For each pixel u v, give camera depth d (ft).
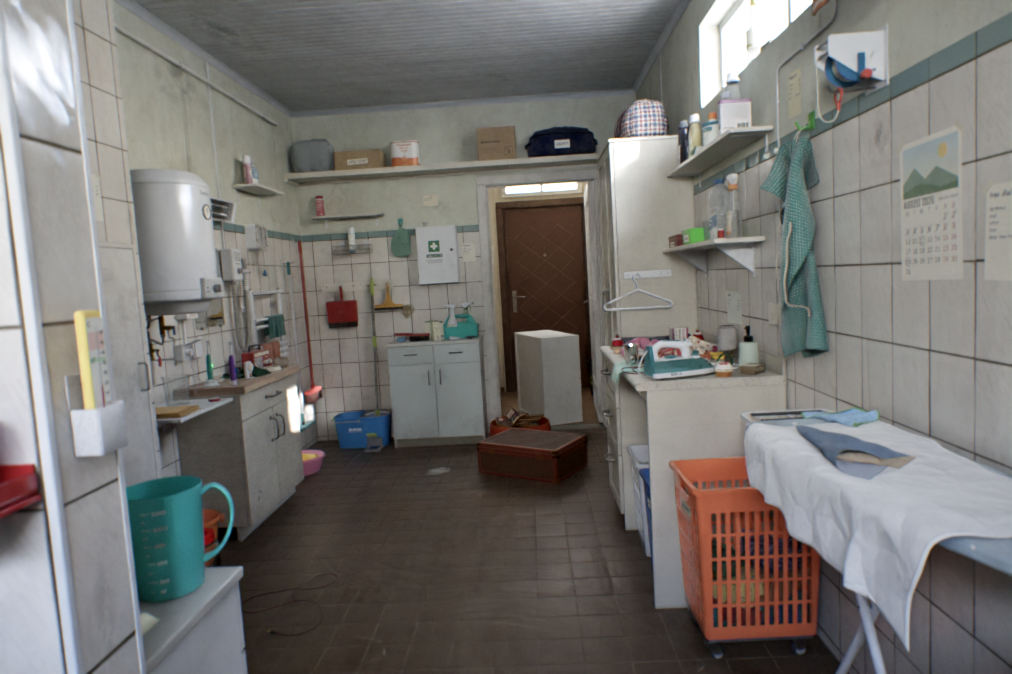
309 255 17.726
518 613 8.262
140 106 10.537
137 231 9.028
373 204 17.541
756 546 6.766
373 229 17.601
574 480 13.433
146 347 8.793
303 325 17.512
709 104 10.482
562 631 7.786
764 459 5.063
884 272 5.593
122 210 8.429
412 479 14.145
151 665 2.962
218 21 11.254
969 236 4.494
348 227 17.333
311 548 10.713
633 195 11.747
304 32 11.964
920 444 4.754
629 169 11.709
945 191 4.717
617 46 13.689
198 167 12.314
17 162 2.273
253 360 12.690
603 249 13.737
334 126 17.397
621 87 16.767
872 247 5.768
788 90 7.366
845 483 3.972
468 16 11.673
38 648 2.428
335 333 17.890
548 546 10.246
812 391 7.175
